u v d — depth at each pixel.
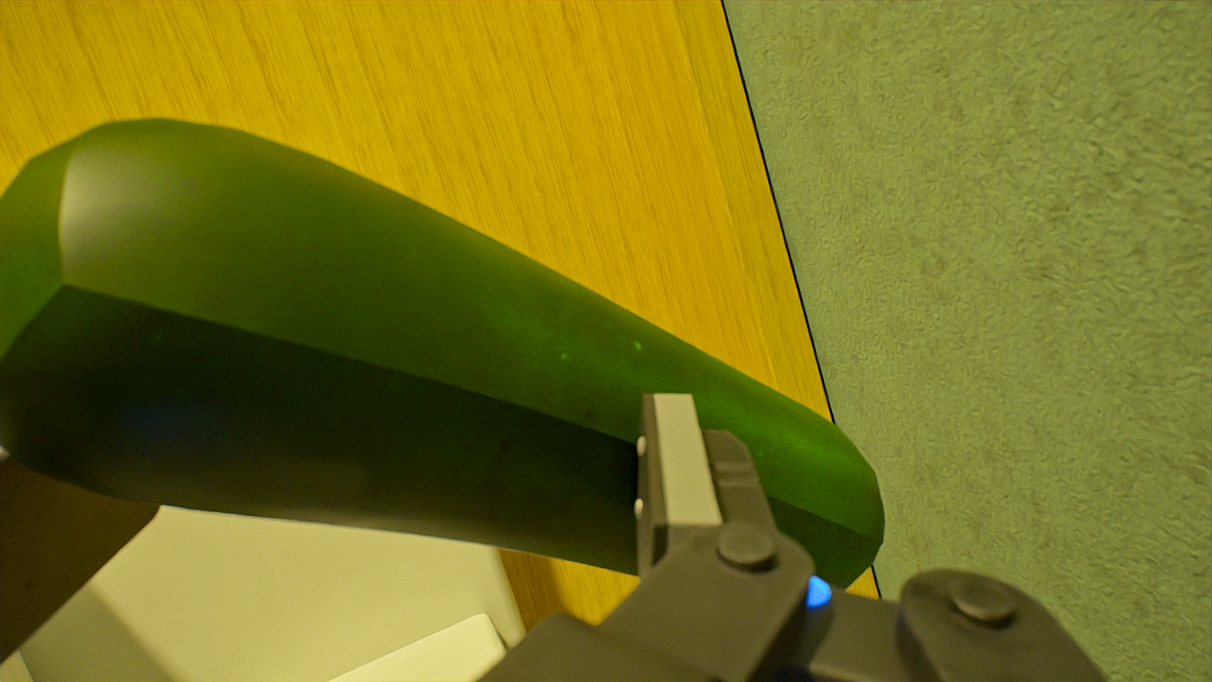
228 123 0.270
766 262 0.268
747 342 0.281
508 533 0.117
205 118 0.268
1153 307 0.157
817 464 0.139
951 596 0.065
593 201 0.311
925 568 0.262
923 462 0.243
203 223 0.078
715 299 0.293
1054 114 0.163
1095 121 0.155
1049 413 0.190
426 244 0.098
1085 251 0.167
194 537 0.248
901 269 0.223
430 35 0.288
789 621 0.065
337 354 0.085
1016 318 0.190
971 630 0.063
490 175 0.298
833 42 0.217
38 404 0.075
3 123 0.251
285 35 0.274
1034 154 0.170
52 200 0.075
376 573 0.266
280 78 0.274
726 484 0.095
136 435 0.079
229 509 0.093
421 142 0.290
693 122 0.263
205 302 0.077
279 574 0.256
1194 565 0.168
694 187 0.279
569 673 0.051
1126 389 0.169
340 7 0.278
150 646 0.247
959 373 0.215
